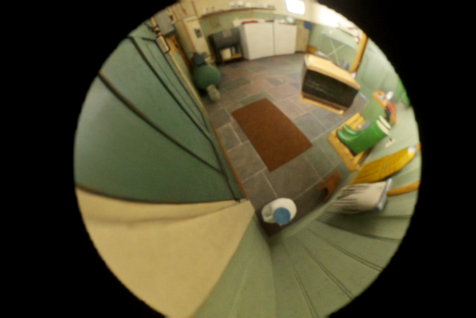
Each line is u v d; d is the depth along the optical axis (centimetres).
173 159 15.9
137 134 8.8
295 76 122.0
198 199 17.6
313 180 68.8
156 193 9.1
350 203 25.4
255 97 109.7
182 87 46.9
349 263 9.3
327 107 89.3
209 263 7.8
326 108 89.2
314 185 67.6
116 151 5.1
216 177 35.4
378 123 28.7
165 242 5.3
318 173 70.0
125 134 6.7
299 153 77.4
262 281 15.2
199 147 34.7
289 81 116.9
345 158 64.6
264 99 105.3
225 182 43.6
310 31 122.8
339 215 33.4
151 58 13.5
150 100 13.7
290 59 156.7
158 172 11.0
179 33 63.2
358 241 13.2
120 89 5.2
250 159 82.5
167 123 18.9
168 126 18.9
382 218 10.4
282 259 30.3
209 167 37.2
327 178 62.8
